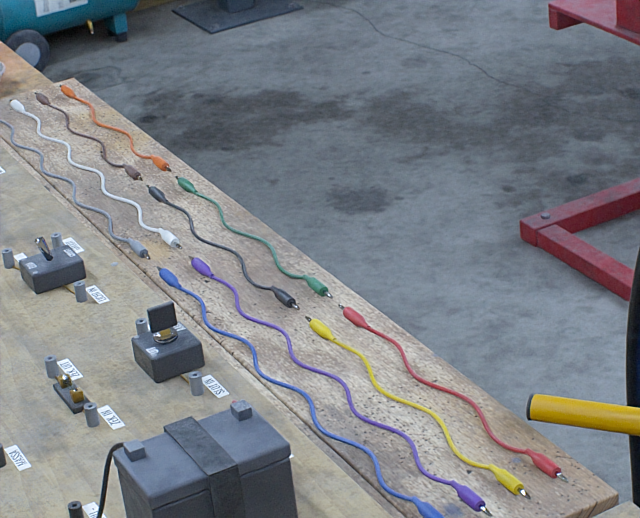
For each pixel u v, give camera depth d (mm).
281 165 4118
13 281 1674
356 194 3925
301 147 4206
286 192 3974
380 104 4410
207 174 4115
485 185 3899
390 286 3503
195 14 5209
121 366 1500
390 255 3629
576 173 3910
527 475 1319
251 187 4019
